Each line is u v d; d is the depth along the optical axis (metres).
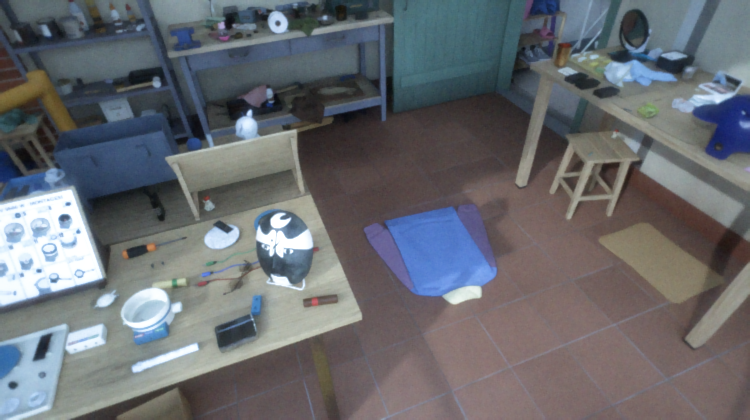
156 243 1.437
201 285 1.280
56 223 1.241
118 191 1.571
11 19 2.793
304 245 1.167
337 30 2.964
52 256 1.247
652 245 2.380
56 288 1.260
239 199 1.605
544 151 3.184
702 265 2.254
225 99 3.553
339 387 1.836
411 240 2.493
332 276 1.291
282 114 3.301
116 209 1.589
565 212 2.647
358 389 1.826
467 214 2.654
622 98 1.993
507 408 1.738
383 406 1.765
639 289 2.170
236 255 1.377
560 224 2.566
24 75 2.725
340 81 3.739
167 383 1.065
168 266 1.352
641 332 1.981
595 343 1.947
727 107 1.530
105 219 1.548
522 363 1.886
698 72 2.185
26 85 1.934
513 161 3.100
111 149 1.467
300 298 1.232
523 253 2.396
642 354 1.896
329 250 1.377
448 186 2.902
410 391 1.810
